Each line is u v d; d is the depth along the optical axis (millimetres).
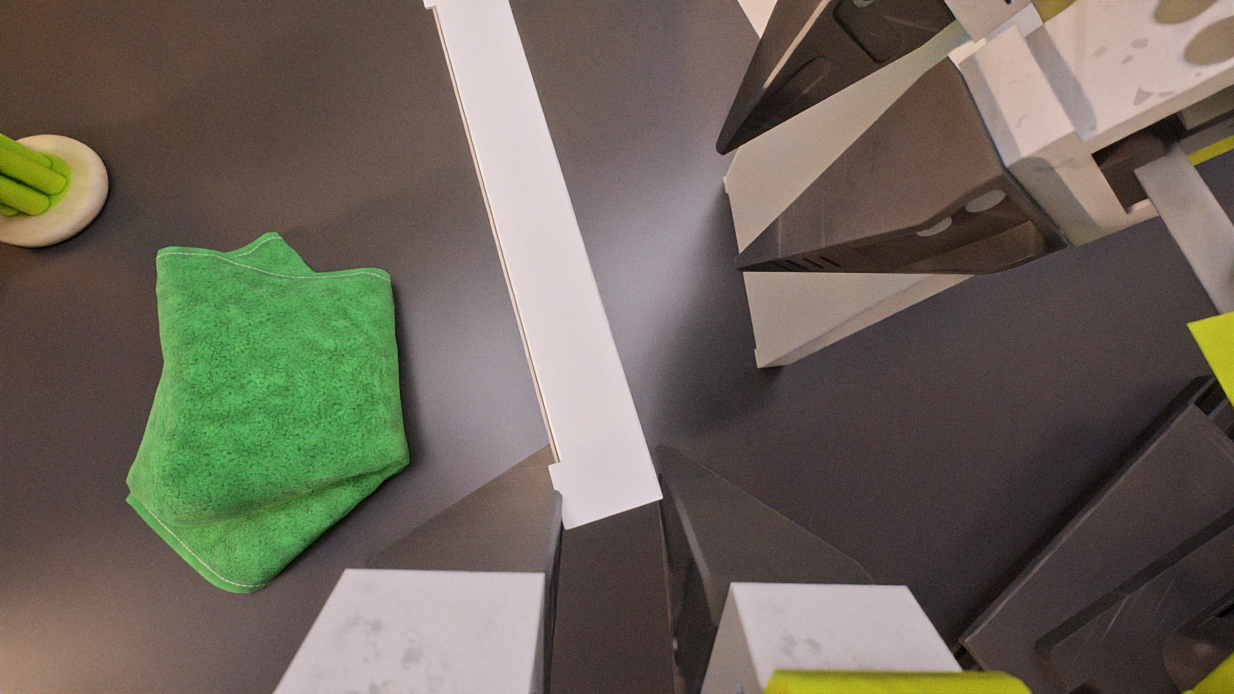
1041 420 304
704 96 346
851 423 298
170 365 226
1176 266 332
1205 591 241
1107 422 306
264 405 228
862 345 310
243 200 314
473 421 289
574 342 97
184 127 324
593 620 268
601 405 95
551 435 95
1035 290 324
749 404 298
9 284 295
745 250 123
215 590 263
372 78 338
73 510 269
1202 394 299
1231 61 55
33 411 280
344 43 344
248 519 255
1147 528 256
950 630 275
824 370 305
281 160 321
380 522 274
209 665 255
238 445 219
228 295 249
